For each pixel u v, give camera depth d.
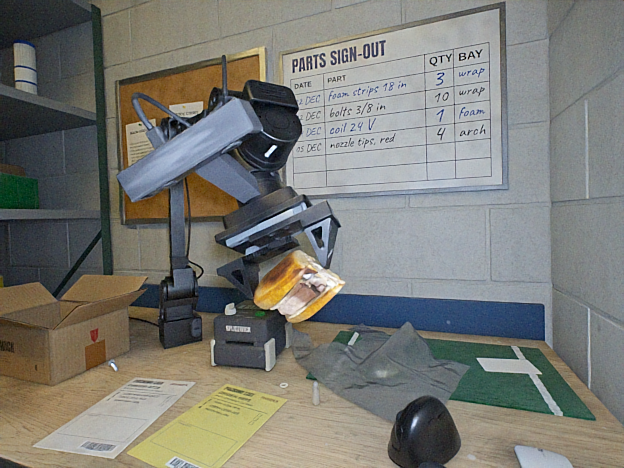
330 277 0.288
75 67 1.381
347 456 0.446
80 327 0.719
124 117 1.277
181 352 0.817
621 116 0.518
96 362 0.750
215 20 1.140
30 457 0.461
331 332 0.927
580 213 0.662
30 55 1.228
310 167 1.029
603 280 0.580
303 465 0.432
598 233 0.594
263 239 0.334
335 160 1.001
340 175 0.997
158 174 0.264
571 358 0.720
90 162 1.368
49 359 0.662
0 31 1.382
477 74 0.863
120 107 1.280
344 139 0.989
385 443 0.469
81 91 1.373
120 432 0.508
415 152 0.921
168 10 1.207
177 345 0.856
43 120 1.259
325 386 0.632
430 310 0.908
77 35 1.371
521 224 0.847
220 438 0.487
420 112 0.914
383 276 0.971
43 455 0.465
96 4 1.328
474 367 0.683
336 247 1.017
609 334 0.565
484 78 0.858
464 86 0.874
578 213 0.671
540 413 0.527
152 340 0.906
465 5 0.876
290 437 0.488
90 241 1.382
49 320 0.893
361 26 0.971
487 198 0.872
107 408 0.575
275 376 0.678
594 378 0.620
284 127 0.332
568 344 0.734
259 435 0.494
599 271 0.593
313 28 1.021
